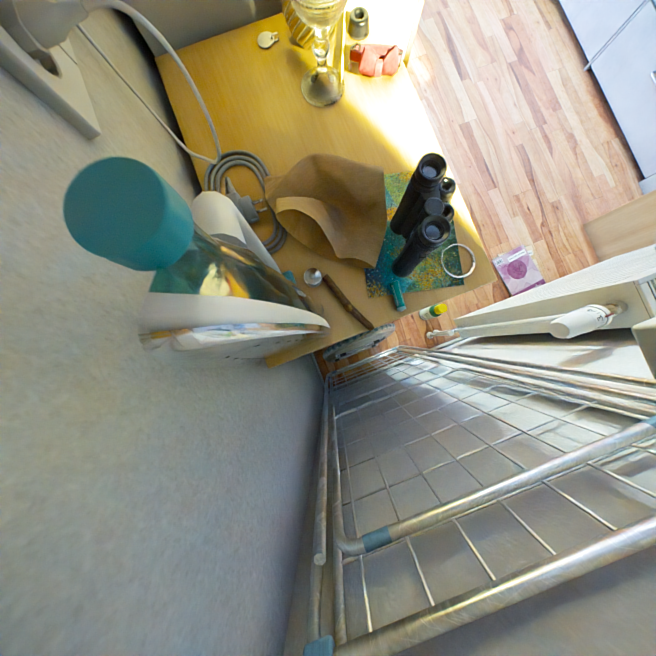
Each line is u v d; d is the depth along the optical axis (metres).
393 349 1.041
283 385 0.432
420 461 0.321
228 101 0.344
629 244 1.023
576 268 1.146
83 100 0.165
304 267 0.330
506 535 0.187
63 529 0.082
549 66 1.208
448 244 0.330
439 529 0.214
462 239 0.332
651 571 0.138
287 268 0.329
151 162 0.253
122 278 0.152
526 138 1.185
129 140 0.225
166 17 0.328
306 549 0.249
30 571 0.072
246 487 0.198
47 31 0.132
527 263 1.135
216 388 0.210
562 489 0.207
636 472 0.197
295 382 0.542
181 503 0.132
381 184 0.272
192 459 0.152
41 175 0.124
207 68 0.347
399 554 0.205
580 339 0.538
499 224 1.159
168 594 0.107
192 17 0.337
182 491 0.135
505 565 0.168
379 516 0.255
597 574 0.145
